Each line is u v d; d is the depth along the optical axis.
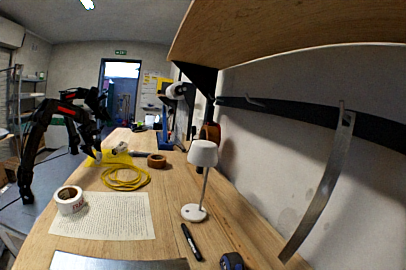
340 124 0.157
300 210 0.279
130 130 1.514
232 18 0.225
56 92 2.404
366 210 0.132
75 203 0.338
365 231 0.119
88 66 2.552
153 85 3.191
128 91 6.033
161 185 0.629
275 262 0.271
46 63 1.985
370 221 0.117
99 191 0.484
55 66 2.196
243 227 0.426
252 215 0.395
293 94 0.324
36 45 1.399
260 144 0.445
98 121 3.078
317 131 0.261
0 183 0.613
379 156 0.125
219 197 0.605
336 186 0.205
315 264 0.193
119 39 2.595
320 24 0.147
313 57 0.251
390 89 0.096
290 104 0.285
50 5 0.732
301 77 0.294
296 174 0.309
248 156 0.499
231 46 0.372
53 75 2.244
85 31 1.914
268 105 0.353
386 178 0.107
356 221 0.145
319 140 0.255
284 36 0.238
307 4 0.117
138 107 3.237
